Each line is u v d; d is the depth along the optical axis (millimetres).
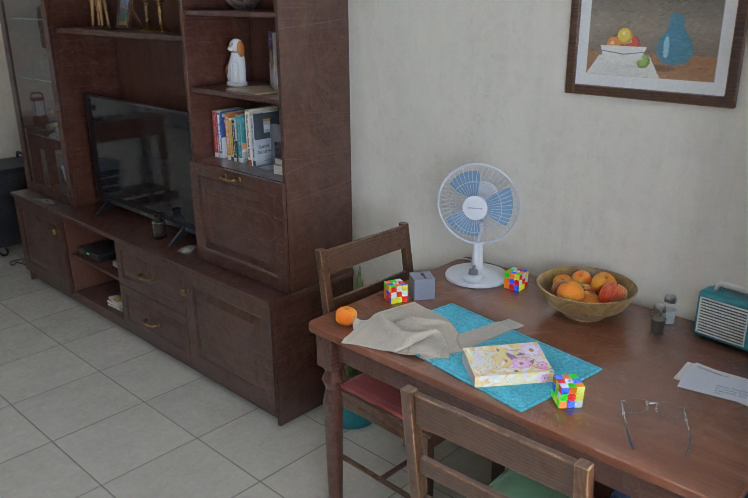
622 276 2209
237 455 2785
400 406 2242
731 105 1925
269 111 2963
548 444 1679
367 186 2964
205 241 3163
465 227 2342
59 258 4094
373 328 2076
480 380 1764
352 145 2966
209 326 3129
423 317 2148
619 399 1723
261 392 2970
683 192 2086
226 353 3087
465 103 2532
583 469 1239
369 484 2618
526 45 2315
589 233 2324
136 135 3508
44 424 2991
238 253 3001
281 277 2832
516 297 2301
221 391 3233
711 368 1858
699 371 1841
